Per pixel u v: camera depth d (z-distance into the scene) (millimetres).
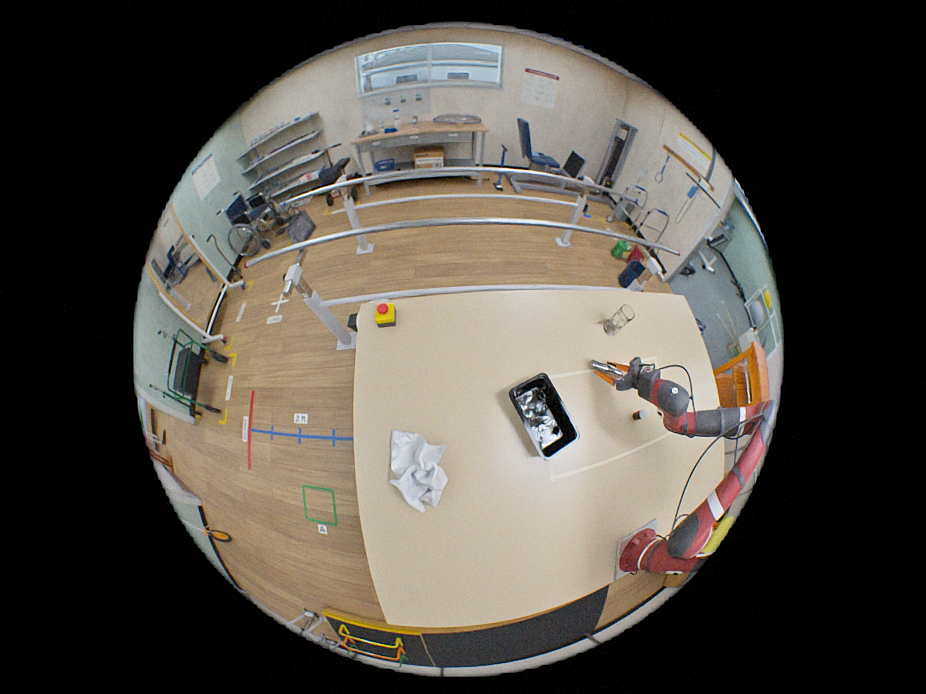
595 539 514
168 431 1023
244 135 1033
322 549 998
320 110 1433
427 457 614
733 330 1880
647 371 528
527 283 1891
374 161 2498
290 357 1575
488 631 683
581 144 2258
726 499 138
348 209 1567
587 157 2463
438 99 1731
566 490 601
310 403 1437
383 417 694
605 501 573
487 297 883
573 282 1925
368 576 948
